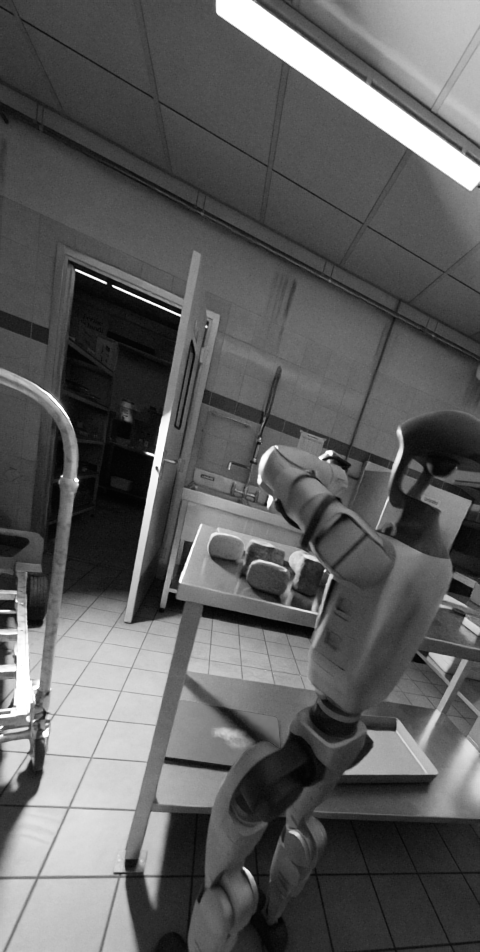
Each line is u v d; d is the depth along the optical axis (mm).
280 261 2466
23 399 2454
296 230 2320
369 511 2728
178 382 1880
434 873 1277
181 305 2435
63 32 1573
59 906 875
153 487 1978
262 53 1401
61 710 1436
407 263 2283
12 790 1092
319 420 2885
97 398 3682
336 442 2974
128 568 3097
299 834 831
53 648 1097
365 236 2174
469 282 2268
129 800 1177
